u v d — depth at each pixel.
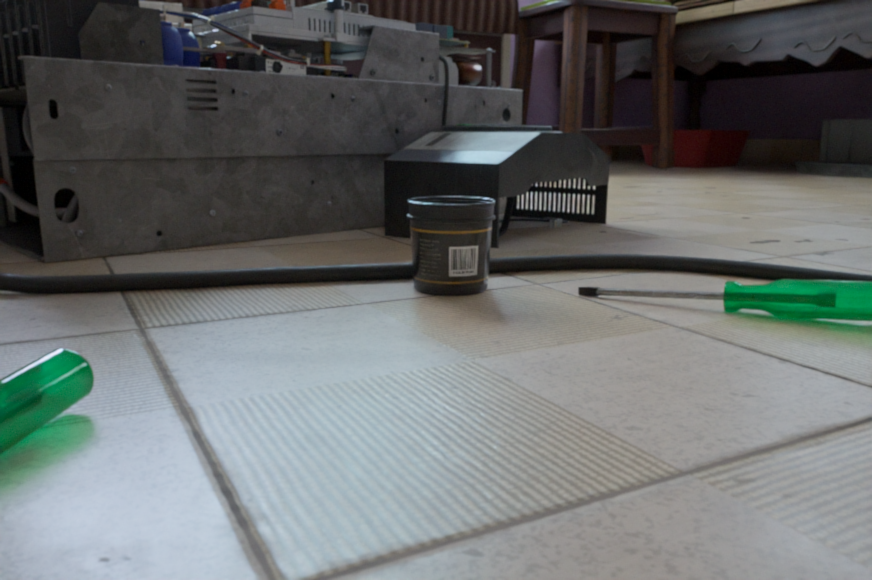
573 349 0.420
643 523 0.233
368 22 0.941
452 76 1.009
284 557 0.213
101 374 0.373
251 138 0.803
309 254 0.742
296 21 0.869
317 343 0.429
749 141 3.240
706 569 0.208
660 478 0.263
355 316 0.493
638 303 0.534
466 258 0.548
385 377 0.370
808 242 0.839
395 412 0.324
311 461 0.276
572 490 0.254
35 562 0.210
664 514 0.238
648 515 0.238
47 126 0.661
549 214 1.050
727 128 3.346
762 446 0.290
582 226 0.974
